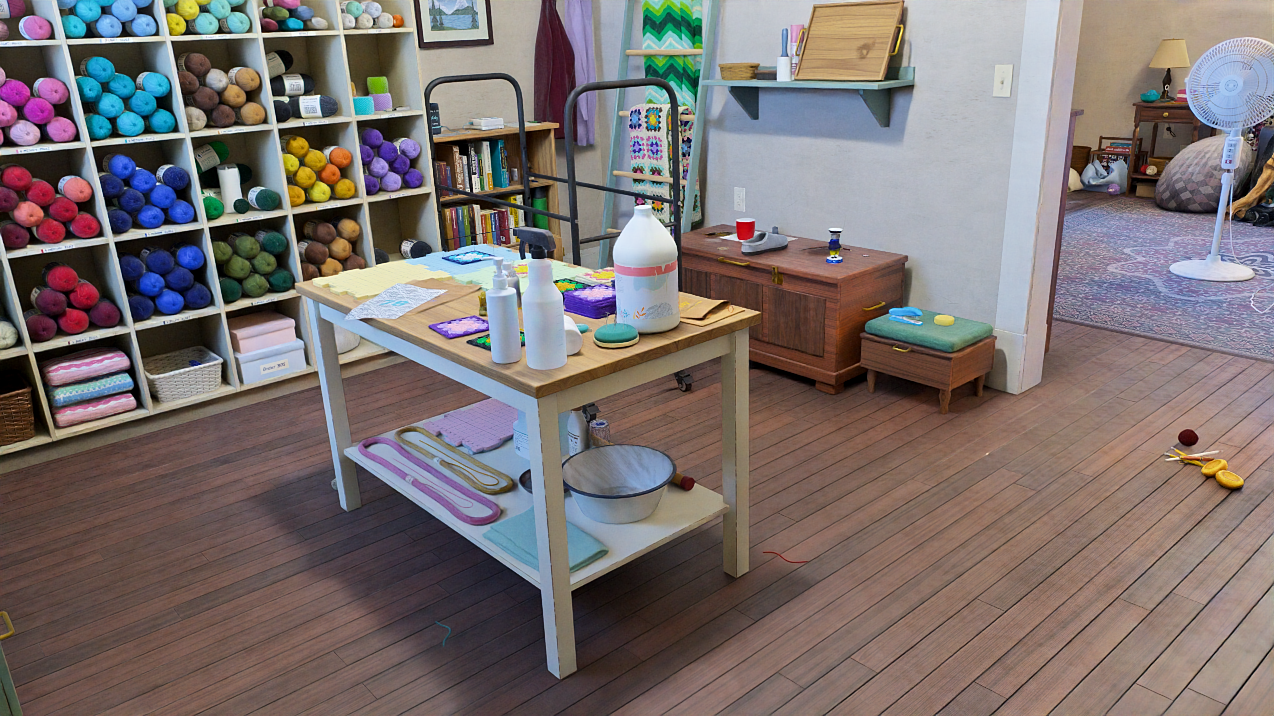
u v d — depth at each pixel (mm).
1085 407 3587
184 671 2303
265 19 3682
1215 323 4435
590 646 2326
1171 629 2302
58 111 3532
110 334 3528
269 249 3888
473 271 2831
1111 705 2061
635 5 4837
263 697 2199
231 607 2554
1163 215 6714
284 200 3856
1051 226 3584
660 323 2203
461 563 2714
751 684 2170
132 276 3551
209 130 3613
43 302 3398
